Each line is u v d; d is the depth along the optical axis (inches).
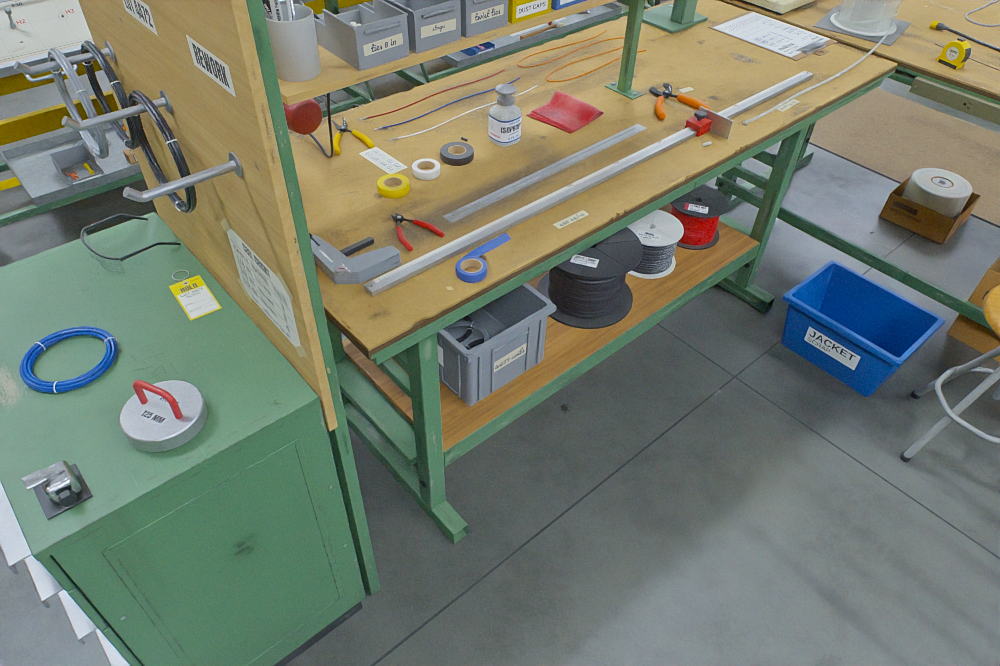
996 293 73.42
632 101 72.71
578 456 82.25
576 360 79.17
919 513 77.81
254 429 44.73
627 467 81.30
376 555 72.73
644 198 59.85
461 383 72.08
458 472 80.27
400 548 73.36
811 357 93.28
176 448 43.55
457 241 54.14
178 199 47.29
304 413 46.76
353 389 76.37
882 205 121.55
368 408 74.52
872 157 132.79
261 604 55.79
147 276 55.18
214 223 48.10
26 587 69.43
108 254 57.03
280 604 57.65
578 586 70.83
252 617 55.95
